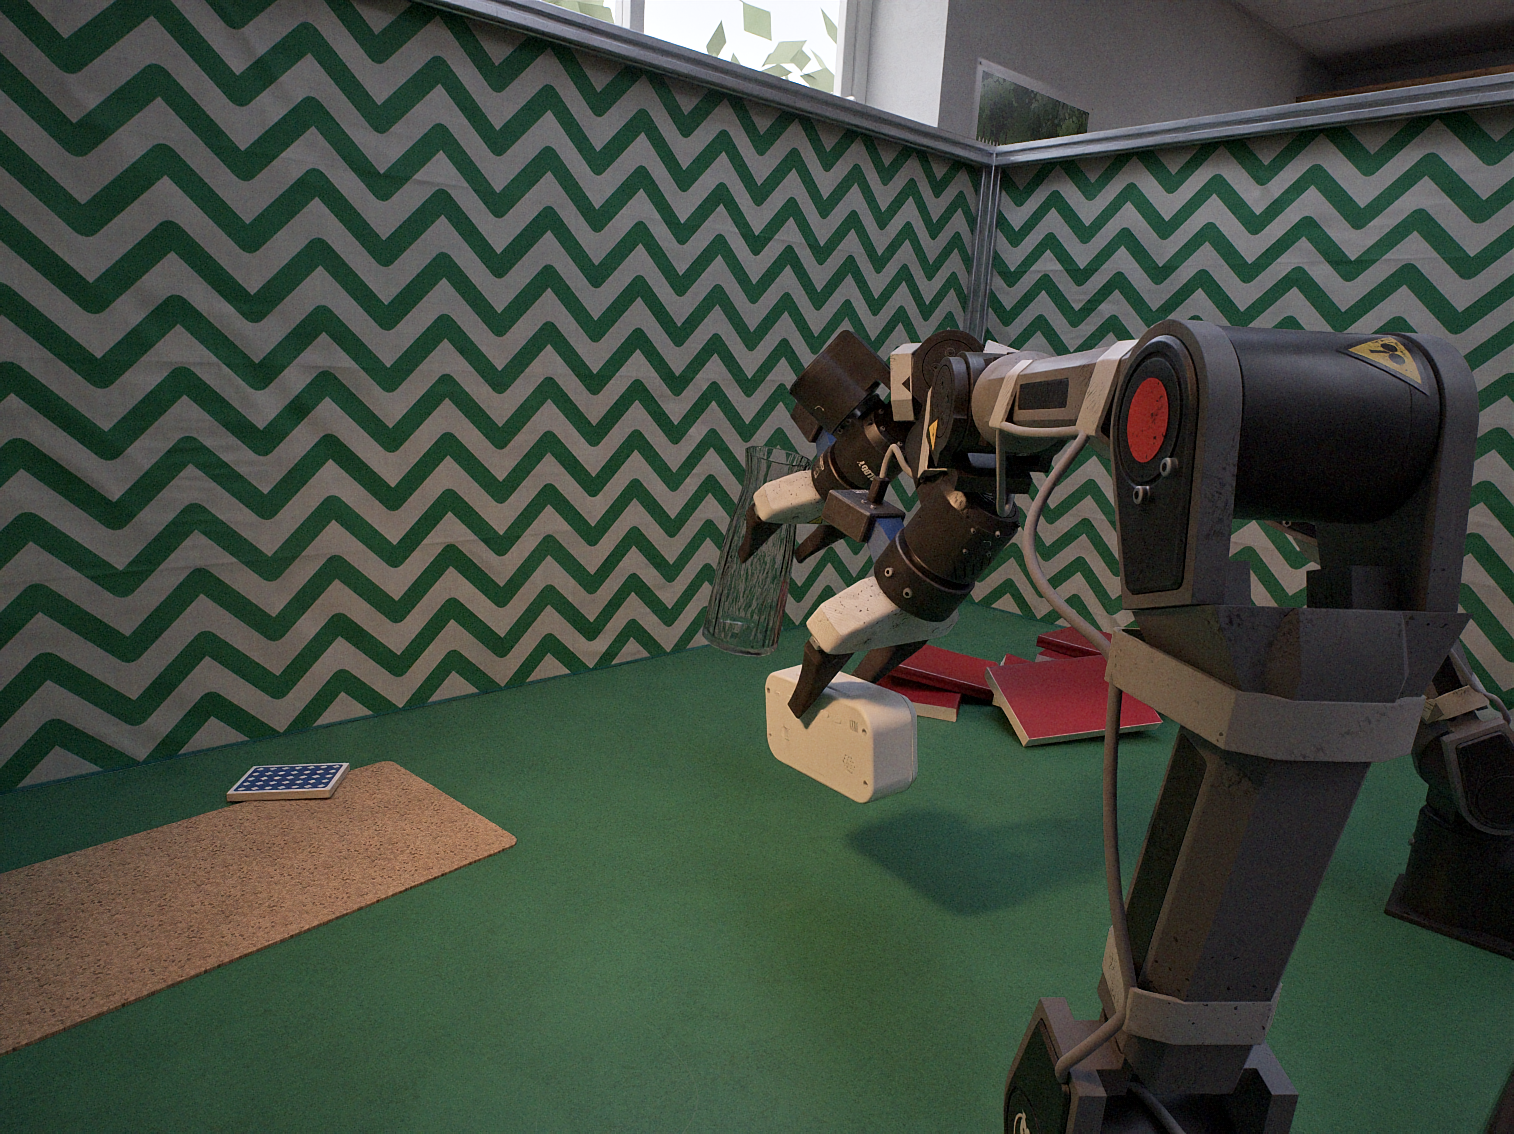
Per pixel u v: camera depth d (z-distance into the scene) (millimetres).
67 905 696
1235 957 305
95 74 797
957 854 842
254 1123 517
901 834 872
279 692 1001
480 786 922
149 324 858
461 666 1137
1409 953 730
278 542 970
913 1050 599
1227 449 266
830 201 1380
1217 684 273
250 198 891
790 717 730
